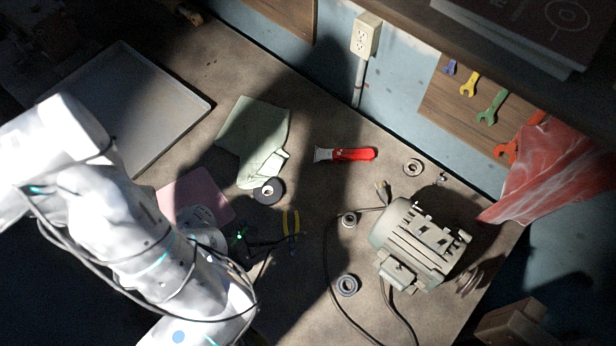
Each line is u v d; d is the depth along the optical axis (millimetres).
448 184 1120
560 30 525
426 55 927
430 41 569
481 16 537
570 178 829
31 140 451
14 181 452
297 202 1094
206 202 1092
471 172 1115
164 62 1323
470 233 1055
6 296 1810
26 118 461
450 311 965
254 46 1356
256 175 1128
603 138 492
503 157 959
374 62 1066
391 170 1140
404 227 892
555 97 505
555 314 1338
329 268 1012
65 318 1768
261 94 1263
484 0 550
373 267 1013
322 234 1053
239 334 705
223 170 1139
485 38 552
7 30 1736
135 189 543
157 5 1447
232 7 1352
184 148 1172
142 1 1457
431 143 1145
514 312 841
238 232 917
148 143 1176
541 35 520
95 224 502
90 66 1297
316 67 1267
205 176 1129
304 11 1077
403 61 991
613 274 1016
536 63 525
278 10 1152
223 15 1431
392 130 1229
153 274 569
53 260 1887
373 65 1077
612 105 500
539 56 518
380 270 912
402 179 1127
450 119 991
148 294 598
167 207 1085
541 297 1323
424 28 561
